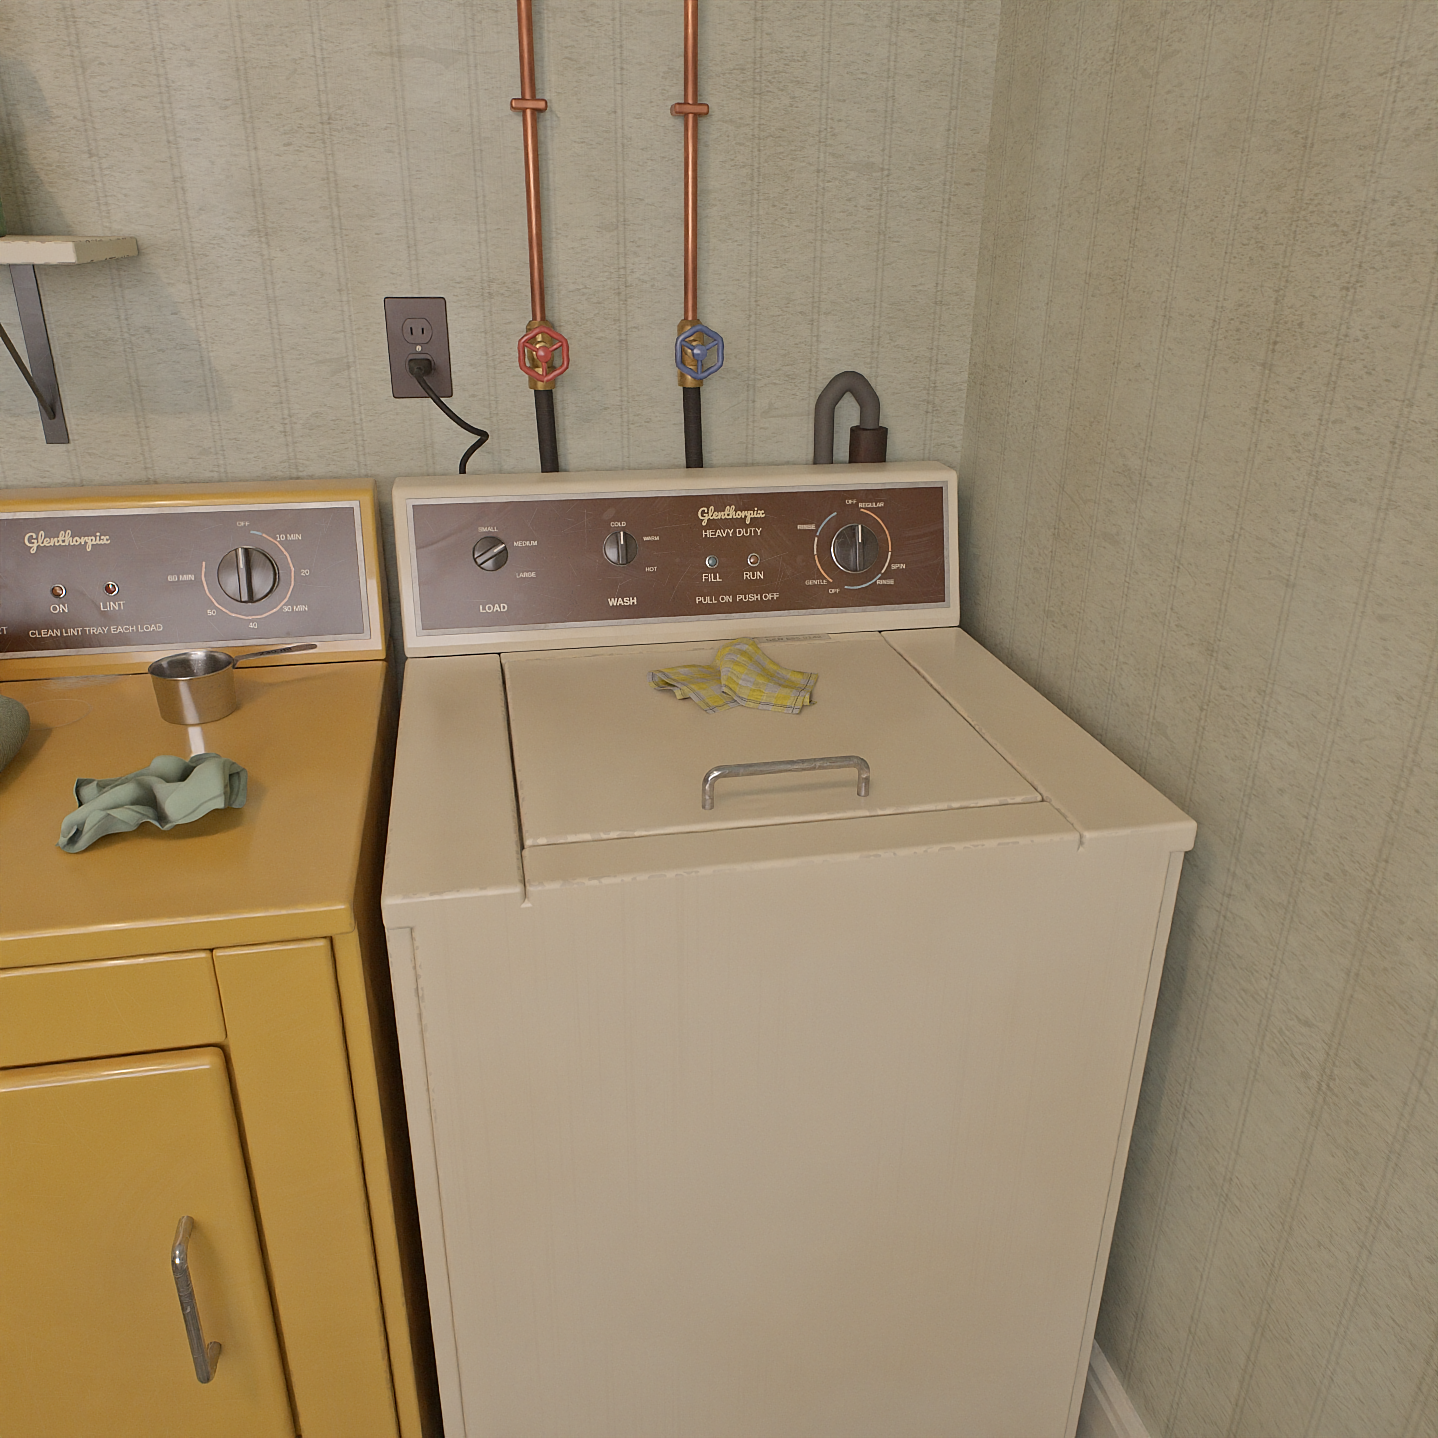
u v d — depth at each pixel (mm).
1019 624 1452
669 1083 1016
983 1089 1091
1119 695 1234
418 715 1219
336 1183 987
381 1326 1060
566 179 1366
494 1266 1056
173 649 1321
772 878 956
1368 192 851
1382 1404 924
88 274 1308
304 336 1375
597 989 964
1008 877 1002
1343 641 908
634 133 1361
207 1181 944
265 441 1410
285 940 897
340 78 1284
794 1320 1159
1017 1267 1193
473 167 1342
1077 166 1242
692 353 1386
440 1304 1076
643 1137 1033
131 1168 925
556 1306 1089
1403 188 820
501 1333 1089
